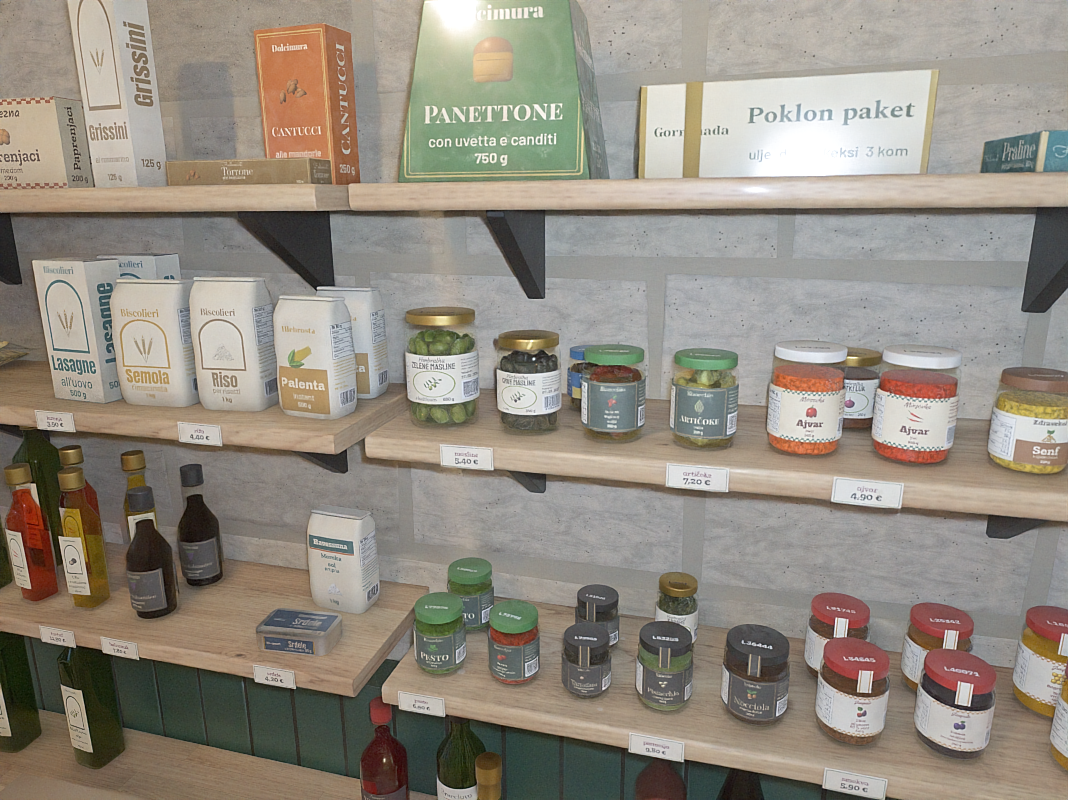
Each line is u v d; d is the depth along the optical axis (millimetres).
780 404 777
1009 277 868
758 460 771
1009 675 955
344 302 1001
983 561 953
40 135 937
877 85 664
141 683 1423
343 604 1110
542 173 760
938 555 966
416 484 1154
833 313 926
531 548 1126
